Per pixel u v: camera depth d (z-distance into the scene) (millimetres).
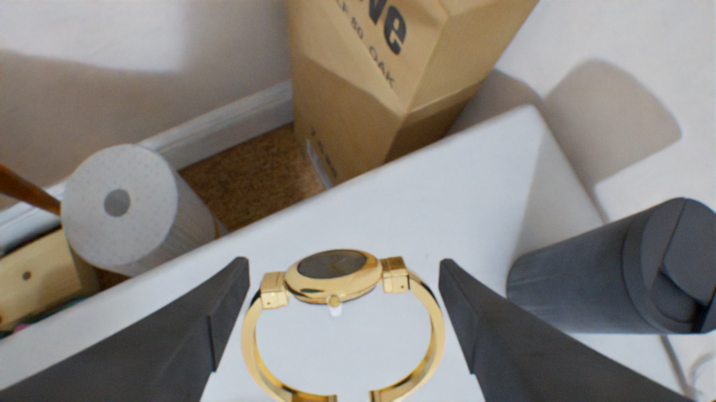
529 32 422
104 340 95
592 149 411
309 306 355
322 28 565
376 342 352
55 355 326
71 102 715
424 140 594
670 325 206
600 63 356
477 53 394
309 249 366
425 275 369
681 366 396
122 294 343
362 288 138
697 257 209
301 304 354
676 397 73
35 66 596
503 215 387
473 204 387
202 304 117
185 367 96
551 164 404
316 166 1077
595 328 268
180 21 677
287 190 1130
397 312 359
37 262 934
